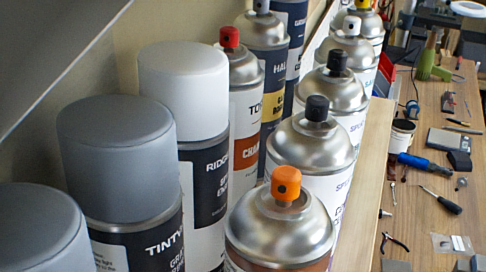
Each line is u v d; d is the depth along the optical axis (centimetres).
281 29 53.7
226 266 31.3
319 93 43.2
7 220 20.7
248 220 28.6
